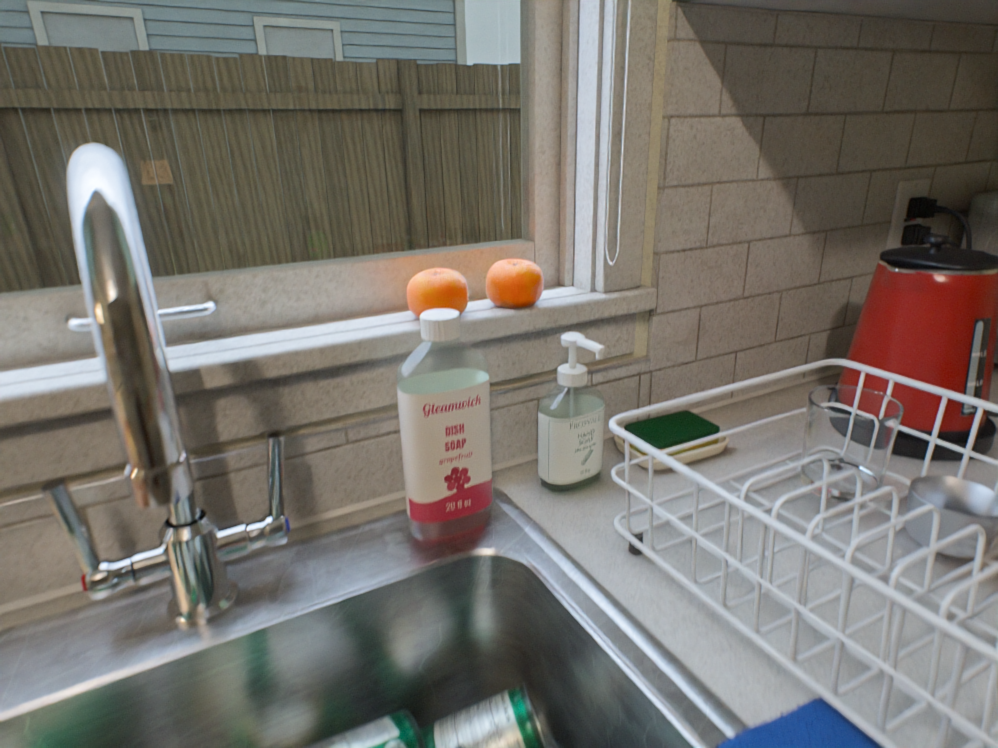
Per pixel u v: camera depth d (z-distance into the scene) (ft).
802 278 2.930
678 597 1.732
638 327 2.581
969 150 3.237
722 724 1.354
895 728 1.270
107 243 0.900
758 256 2.748
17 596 1.760
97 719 1.527
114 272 0.890
